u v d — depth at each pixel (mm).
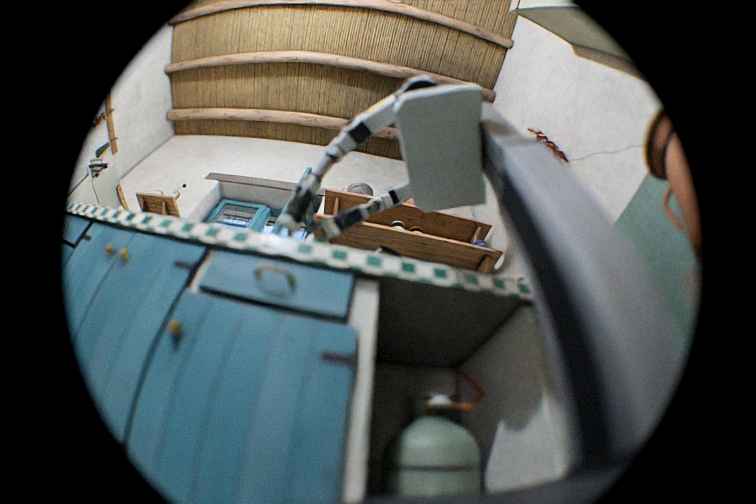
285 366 528
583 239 316
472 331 952
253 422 431
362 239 1579
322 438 444
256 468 370
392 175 2405
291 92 2176
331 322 656
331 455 424
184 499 264
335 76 2069
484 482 701
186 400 414
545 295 434
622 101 666
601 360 239
